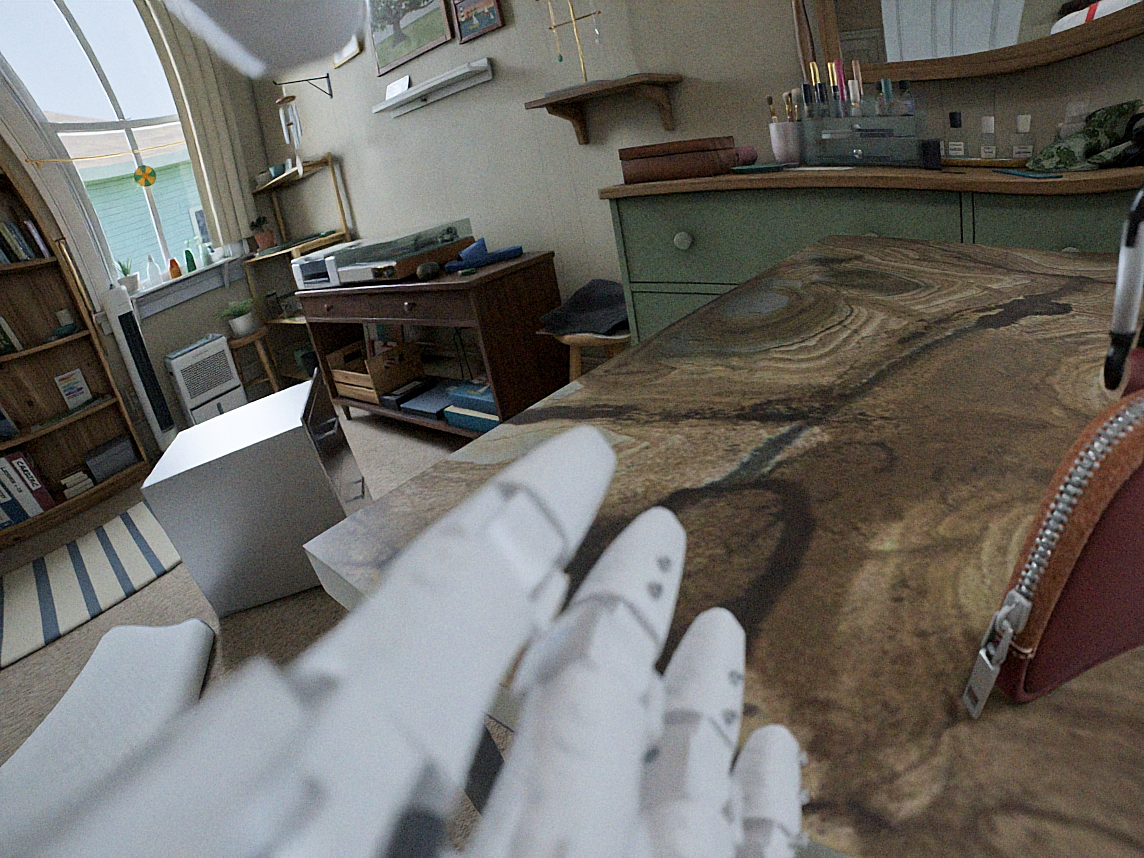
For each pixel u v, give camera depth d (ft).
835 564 0.696
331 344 8.164
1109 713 0.407
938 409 0.984
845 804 0.407
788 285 1.900
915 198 2.581
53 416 7.338
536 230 6.377
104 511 7.125
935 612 0.577
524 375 5.991
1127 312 0.334
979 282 1.665
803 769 0.453
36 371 7.086
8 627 4.755
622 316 4.901
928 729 0.448
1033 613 0.372
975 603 0.568
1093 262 1.724
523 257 5.898
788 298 1.761
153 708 3.247
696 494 0.900
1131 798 0.357
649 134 5.007
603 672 0.200
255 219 9.330
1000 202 2.289
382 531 0.956
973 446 0.852
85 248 7.371
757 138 4.414
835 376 1.193
